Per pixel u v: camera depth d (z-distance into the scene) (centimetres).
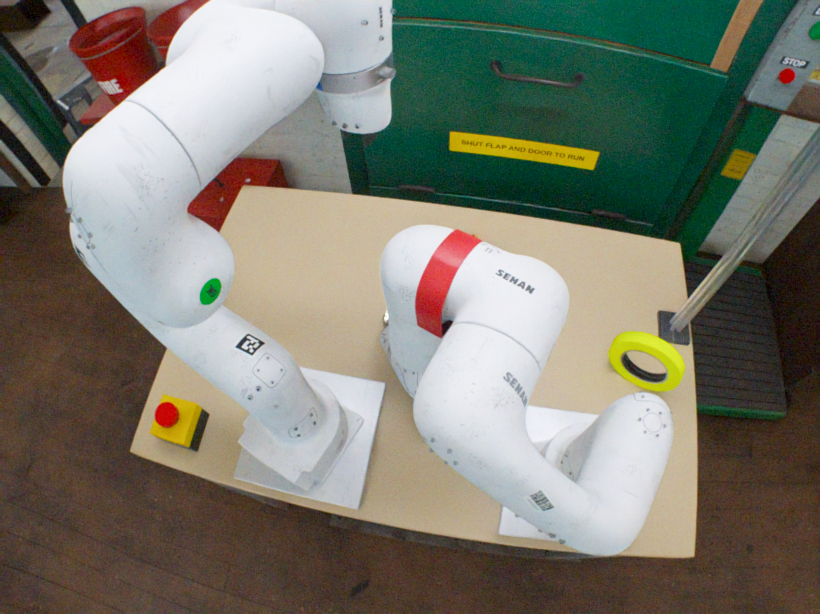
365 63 35.1
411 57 77.0
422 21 71.3
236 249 89.5
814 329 141.9
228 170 179.7
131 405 159.6
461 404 31.4
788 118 121.0
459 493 66.7
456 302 37.1
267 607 126.3
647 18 62.7
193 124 23.8
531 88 78.3
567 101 79.1
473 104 83.9
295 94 29.0
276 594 128.5
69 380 164.5
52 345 172.7
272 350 47.5
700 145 81.9
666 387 68.8
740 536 130.3
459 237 38.3
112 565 129.8
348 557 134.8
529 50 71.6
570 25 67.6
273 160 181.2
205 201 171.8
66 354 170.4
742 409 143.5
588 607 124.2
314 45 28.4
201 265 29.5
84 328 176.6
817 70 98.1
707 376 148.4
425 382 33.7
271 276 86.1
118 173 21.2
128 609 122.8
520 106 82.3
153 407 73.7
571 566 131.1
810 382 146.0
